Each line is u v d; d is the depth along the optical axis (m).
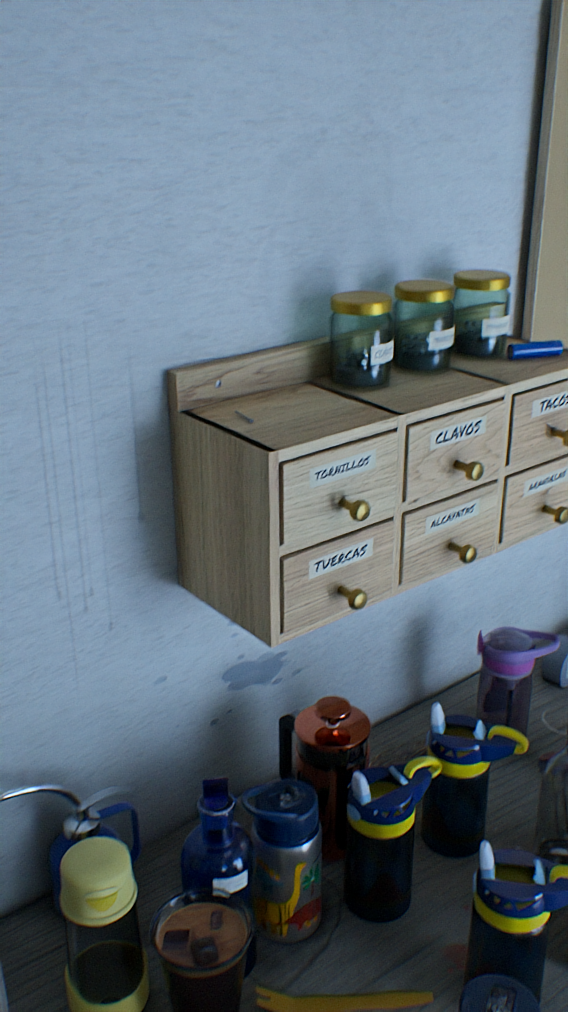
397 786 1.093
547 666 1.489
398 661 1.418
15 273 0.890
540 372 1.146
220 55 0.948
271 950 1.059
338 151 1.070
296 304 1.100
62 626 1.042
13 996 1.009
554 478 1.206
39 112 0.859
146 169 0.937
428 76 1.114
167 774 1.205
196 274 1.008
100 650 1.082
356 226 1.118
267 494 0.934
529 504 1.191
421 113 1.125
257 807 1.022
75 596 1.040
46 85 0.855
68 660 1.060
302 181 1.053
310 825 1.019
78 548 1.024
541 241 1.276
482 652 1.324
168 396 1.030
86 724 1.103
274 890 1.038
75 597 1.040
